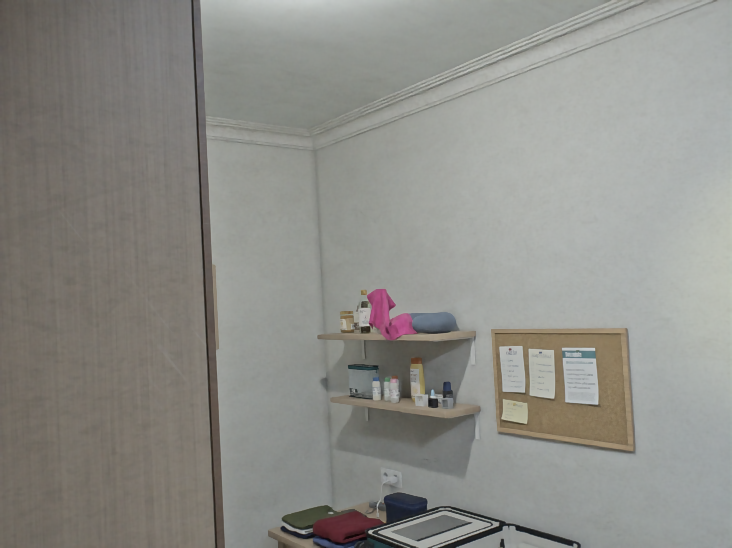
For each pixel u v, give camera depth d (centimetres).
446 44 271.1
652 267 240.6
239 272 370.3
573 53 263.4
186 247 57.1
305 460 388.2
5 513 47.8
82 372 51.5
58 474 50.1
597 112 256.5
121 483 52.7
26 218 49.8
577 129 263.5
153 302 55.1
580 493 265.5
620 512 252.2
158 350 55.2
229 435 360.9
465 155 309.8
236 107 340.3
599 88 255.7
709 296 225.2
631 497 248.6
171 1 57.7
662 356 238.3
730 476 221.0
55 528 49.7
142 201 55.1
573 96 264.6
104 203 53.3
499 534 285.1
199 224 58.0
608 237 253.9
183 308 56.6
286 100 333.2
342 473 389.3
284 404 382.2
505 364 292.1
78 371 51.3
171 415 55.5
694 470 230.2
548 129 274.0
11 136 49.6
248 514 364.7
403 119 342.5
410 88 321.8
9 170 49.3
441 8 237.3
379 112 350.6
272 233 384.3
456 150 314.2
